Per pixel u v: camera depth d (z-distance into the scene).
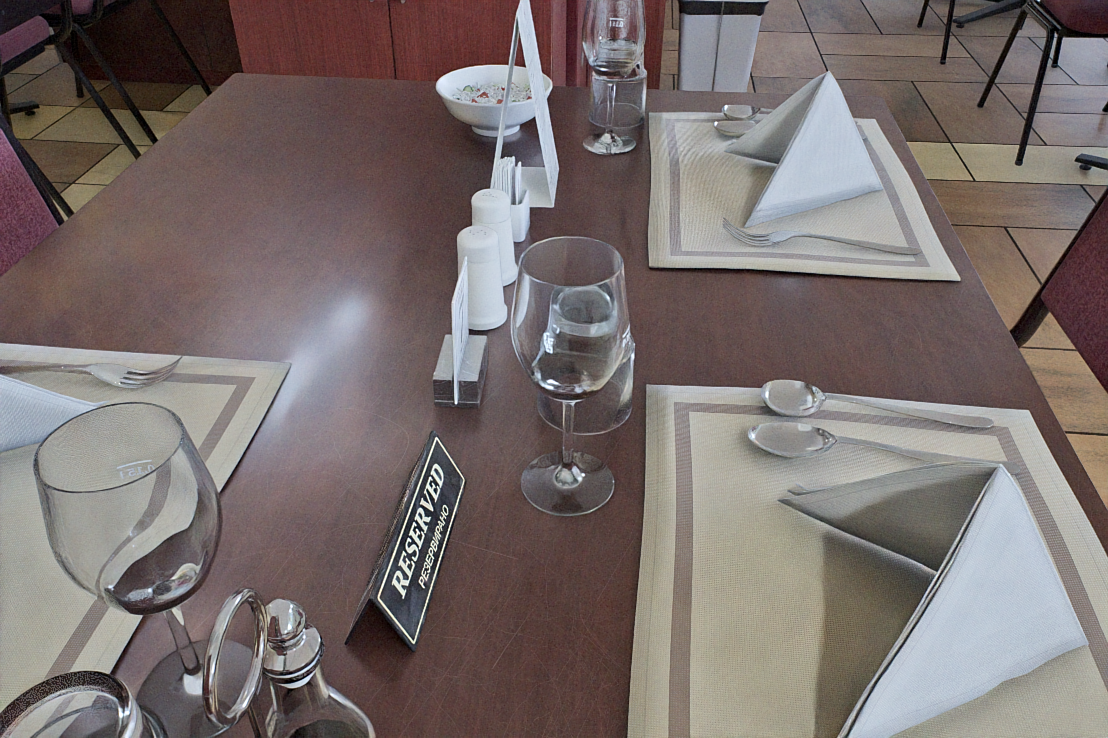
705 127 1.206
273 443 0.700
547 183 1.073
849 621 0.563
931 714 0.501
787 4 4.457
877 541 0.606
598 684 0.530
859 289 0.884
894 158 1.122
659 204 1.023
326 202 1.032
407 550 0.568
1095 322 1.176
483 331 0.824
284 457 0.687
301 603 0.577
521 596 0.581
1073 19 2.692
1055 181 2.841
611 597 0.581
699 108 1.271
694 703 0.517
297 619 0.356
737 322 0.837
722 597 0.577
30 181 1.365
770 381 0.765
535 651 0.548
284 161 1.122
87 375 0.761
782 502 0.641
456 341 0.700
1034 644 0.528
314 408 0.734
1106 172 2.892
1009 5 4.233
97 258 0.927
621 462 0.683
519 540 0.620
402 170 1.103
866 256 0.929
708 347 0.805
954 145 3.069
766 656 0.542
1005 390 0.756
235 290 0.879
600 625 0.563
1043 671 0.536
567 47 2.540
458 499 0.645
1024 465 0.679
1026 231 2.579
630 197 1.046
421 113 1.253
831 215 1.002
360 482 0.665
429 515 0.603
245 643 0.553
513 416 0.727
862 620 0.564
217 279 0.895
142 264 0.918
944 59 3.724
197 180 1.077
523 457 0.687
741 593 0.580
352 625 0.549
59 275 0.900
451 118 1.239
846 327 0.831
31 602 0.573
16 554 0.606
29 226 1.350
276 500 0.650
